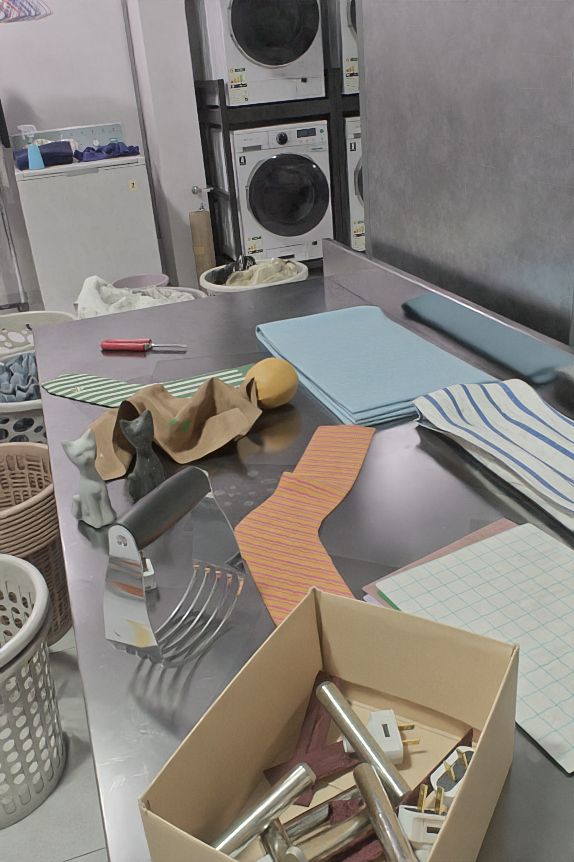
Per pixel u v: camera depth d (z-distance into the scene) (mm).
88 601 756
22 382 2224
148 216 4213
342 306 1576
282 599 730
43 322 2956
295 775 479
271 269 3156
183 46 4445
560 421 952
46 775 1537
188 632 697
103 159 4145
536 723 568
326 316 1435
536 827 496
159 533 611
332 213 5187
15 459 2035
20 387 2199
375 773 499
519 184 1122
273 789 476
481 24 1121
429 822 465
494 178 1178
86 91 4747
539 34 1006
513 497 862
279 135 4533
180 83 4521
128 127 4911
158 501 616
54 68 4638
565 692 592
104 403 1207
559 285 1086
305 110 4541
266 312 1583
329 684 557
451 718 558
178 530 860
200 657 671
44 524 1778
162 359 1378
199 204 4843
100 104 4803
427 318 1355
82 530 877
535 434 949
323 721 564
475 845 468
